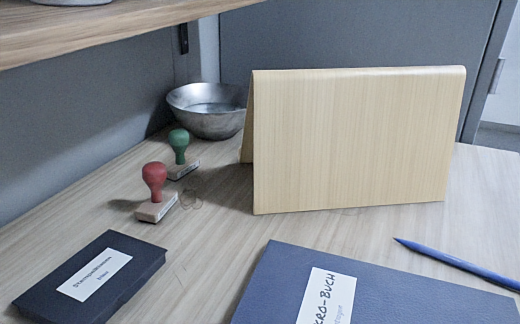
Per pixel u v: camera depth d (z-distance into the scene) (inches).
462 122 28.60
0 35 9.64
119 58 22.72
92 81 21.19
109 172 22.04
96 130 22.16
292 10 29.82
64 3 13.89
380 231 18.13
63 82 19.50
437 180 19.97
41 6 13.83
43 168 19.42
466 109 28.16
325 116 17.84
